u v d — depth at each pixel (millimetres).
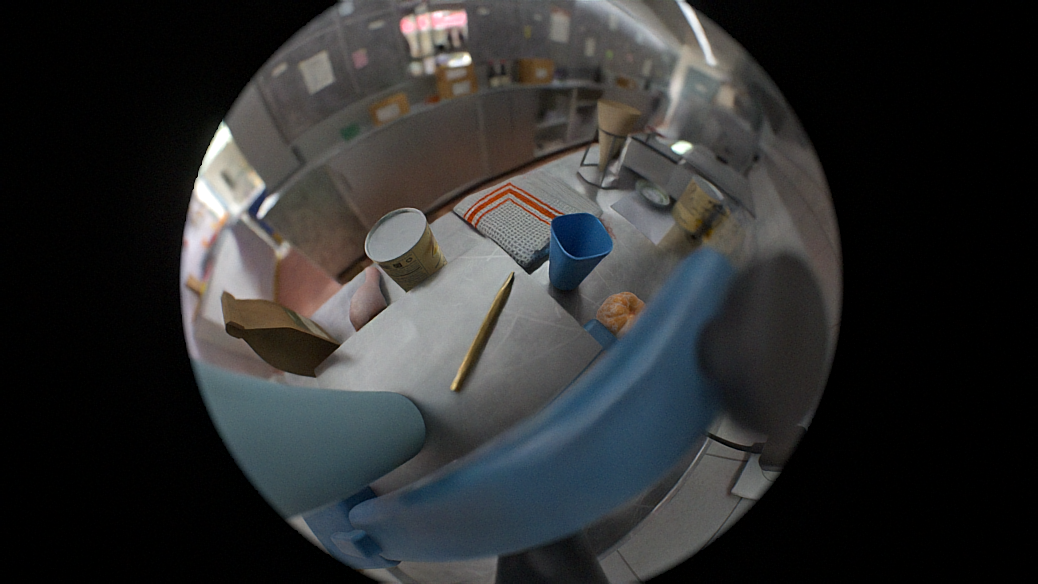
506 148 1536
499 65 995
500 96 1093
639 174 446
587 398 61
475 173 1591
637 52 1328
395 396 143
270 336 123
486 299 211
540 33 848
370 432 80
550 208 333
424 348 186
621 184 415
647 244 326
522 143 1596
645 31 974
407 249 190
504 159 1622
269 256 1282
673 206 367
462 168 1465
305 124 526
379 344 187
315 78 366
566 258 200
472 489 54
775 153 194
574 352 183
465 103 1032
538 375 174
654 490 111
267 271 1183
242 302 111
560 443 54
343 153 730
